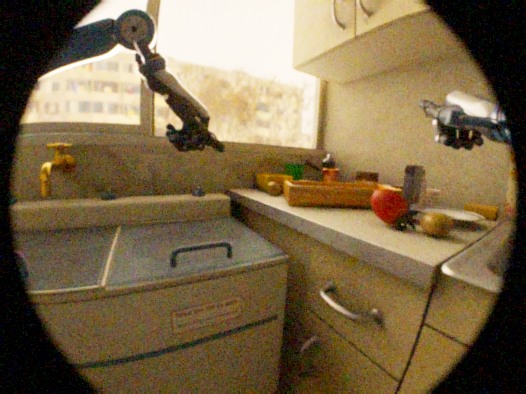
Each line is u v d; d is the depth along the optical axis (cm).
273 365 48.1
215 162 79.8
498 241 31.8
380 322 31.3
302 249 50.0
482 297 19.7
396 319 29.1
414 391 25.4
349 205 55.0
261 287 42.4
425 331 25.3
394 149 77.1
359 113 89.1
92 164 61.4
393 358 29.1
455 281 22.5
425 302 25.6
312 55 72.9
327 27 65.7
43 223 47.7
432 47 54.9
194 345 37.4
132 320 31.5
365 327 33.7
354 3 55.6
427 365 24.5
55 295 25.9
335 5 57.1
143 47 31.2
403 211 37.1
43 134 53.8
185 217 65.4
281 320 46.6
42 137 53.8
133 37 35.5
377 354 31.6
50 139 55.1
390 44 58.1
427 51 57.8
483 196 53.5
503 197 48.5
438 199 57.0
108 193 56.7
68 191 59.2
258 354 45.2
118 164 65.0
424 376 24.6
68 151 57.6
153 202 60.5
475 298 20.4
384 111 79.2
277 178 74.9
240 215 80.8
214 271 37.2
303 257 49.9
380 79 79.3
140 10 33.6
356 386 34.8
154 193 69.1
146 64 38.1
